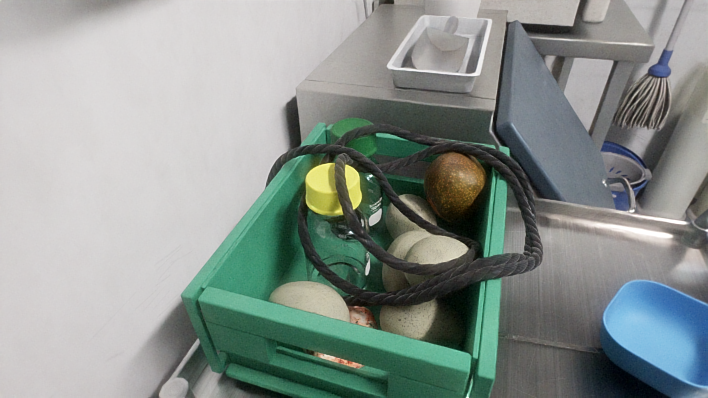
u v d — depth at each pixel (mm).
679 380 343
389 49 742
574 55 955
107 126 359
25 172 300
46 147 311
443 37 697
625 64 946
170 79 421
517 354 418
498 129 567
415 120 591
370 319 424
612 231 553
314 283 392
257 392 395
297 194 492
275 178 458
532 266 347
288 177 460
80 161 340
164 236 452
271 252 451
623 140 1831
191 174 478
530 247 420
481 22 769
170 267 470
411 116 590
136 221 409
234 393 395
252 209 417
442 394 302
